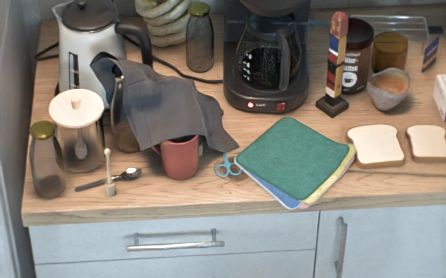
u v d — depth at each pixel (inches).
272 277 87.01
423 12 97.25
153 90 79.24
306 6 88.27
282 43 81.79
